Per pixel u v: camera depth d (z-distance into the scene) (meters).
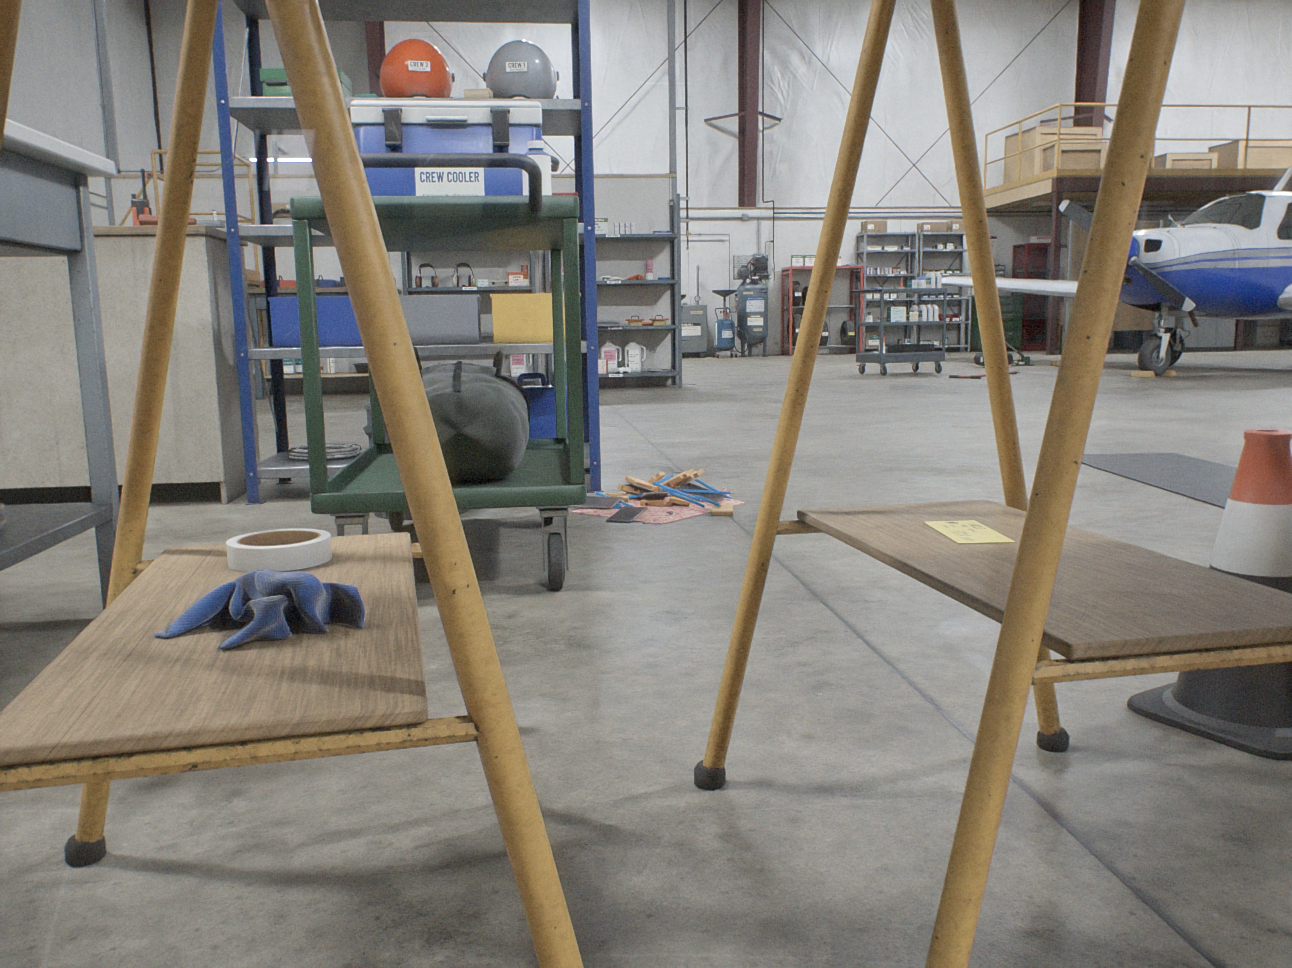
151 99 16.820
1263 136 19.156
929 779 1.339
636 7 17.553
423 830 1.226
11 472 3.437
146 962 0.979
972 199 1.254
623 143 17.863
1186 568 0.966
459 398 2.431
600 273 9.642
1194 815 1.231
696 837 1.199
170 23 16.774
